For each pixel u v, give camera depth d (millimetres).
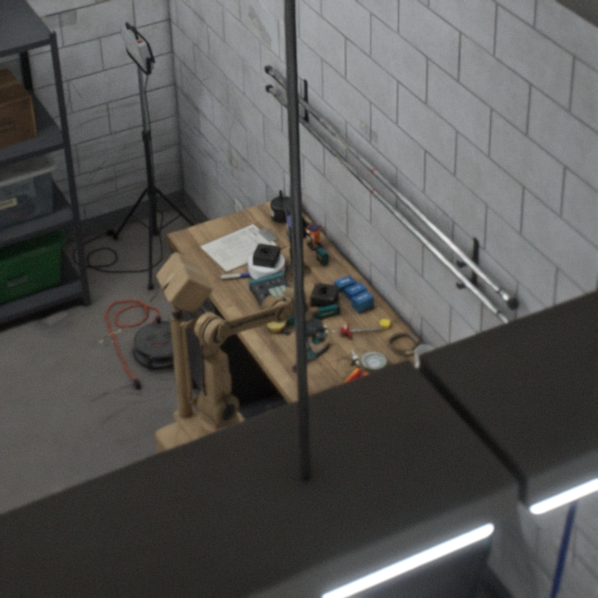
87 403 6960
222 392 5373
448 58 5082
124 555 1105
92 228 8116
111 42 7608
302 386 1108
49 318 7512
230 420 5436
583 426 1195
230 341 6410
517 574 5692
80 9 7436
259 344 5900
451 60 5066
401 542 1117
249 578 1081
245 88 6957
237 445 1195
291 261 6301
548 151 4656
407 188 5649
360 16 5622
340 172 6195
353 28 5706
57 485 6526
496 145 4942
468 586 5559
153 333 7220
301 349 1089
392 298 6055
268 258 6211
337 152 6076
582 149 4479
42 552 1112
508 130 4845
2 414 6930
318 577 1092
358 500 1139
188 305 5283
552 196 4707
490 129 4957
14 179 7084
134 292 7655
